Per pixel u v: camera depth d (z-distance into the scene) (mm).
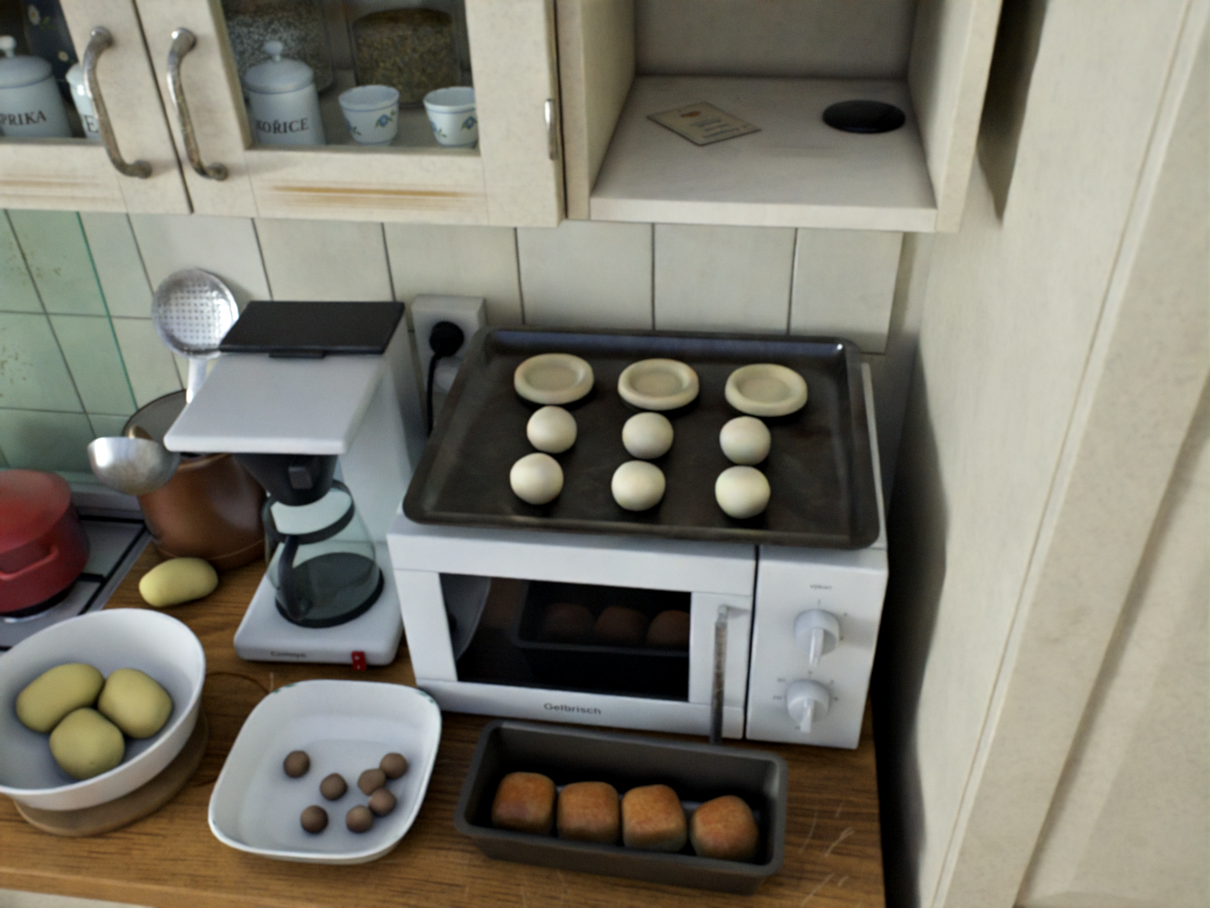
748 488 956
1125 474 608
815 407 1113
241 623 1206
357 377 1097
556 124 796
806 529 963
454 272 1234
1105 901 858
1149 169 514
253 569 1328
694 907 961
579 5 746
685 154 897
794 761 1082
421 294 1256
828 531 960
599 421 1103
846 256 1156
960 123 759
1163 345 556
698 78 1049
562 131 813
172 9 765
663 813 975
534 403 1122
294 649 1179
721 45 1037
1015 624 708
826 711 1012
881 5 996
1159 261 530
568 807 988
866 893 967
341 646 1173
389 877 992
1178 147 495
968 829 822
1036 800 790
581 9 748
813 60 1034
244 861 1010
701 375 1167
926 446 1096
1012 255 775
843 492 997
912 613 1118
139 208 868
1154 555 646
